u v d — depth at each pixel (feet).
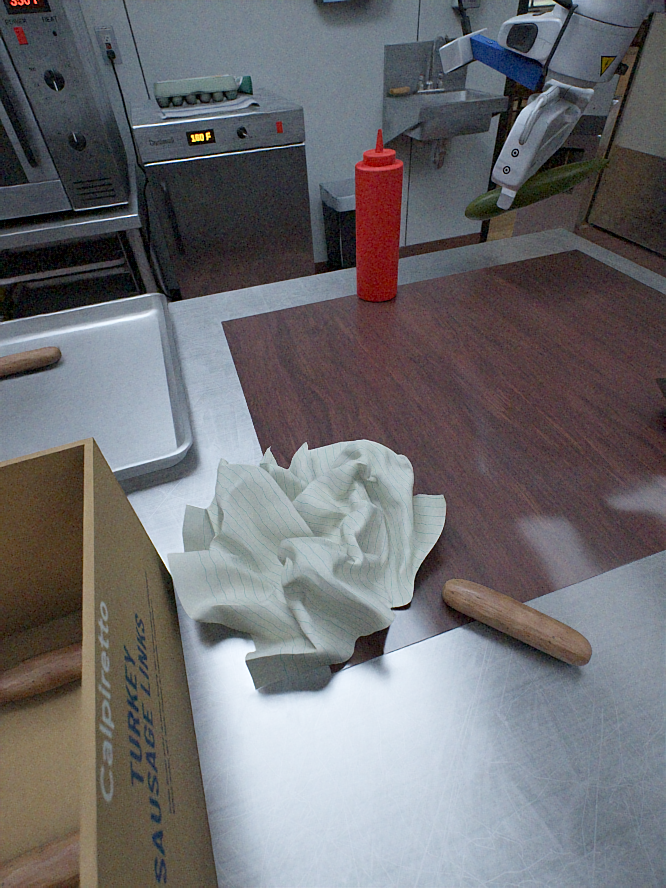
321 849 0.721
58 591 0.955
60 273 5.274
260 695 0.888
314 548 0.900
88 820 0.400
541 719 0.834
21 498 0.778
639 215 9.031
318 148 7.342
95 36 5.743
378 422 1.439
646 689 0.860
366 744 0.820
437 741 0.818
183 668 0.911
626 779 0.765
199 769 0.797
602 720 0.828
